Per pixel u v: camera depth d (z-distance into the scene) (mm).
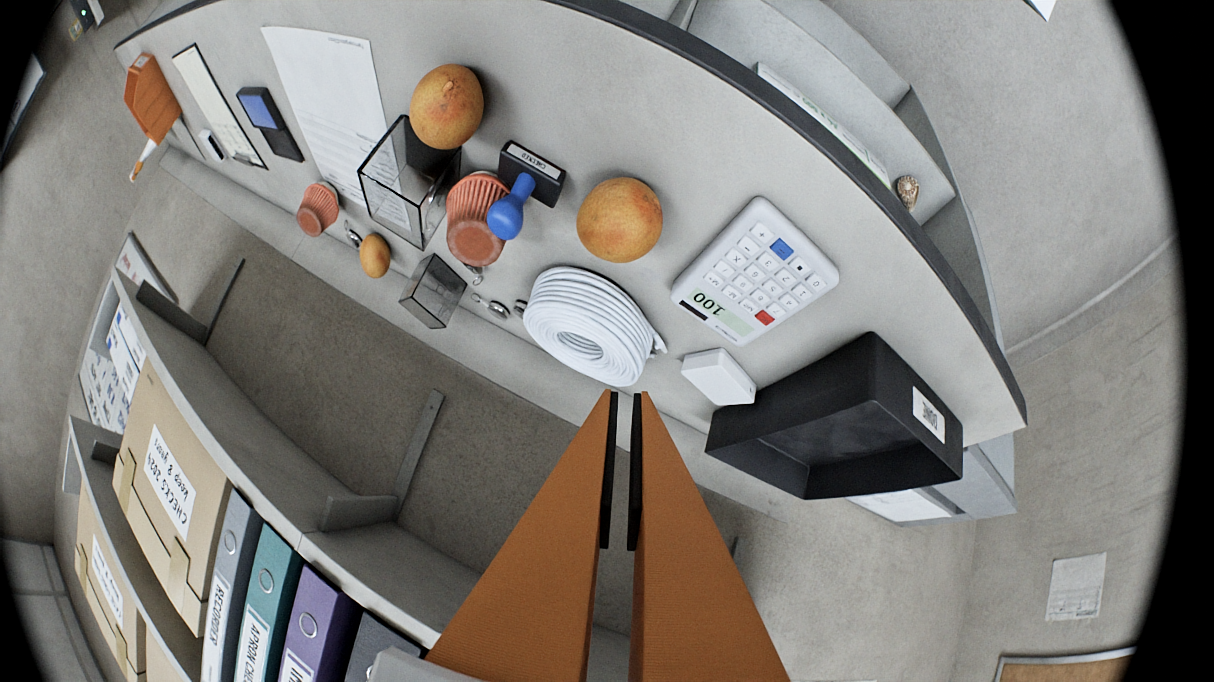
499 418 647
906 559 710
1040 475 511
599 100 223
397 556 410
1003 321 783
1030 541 469
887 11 451
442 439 617
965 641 610
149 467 235
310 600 252
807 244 229
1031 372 669
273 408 556
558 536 53
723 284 301
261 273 622
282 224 648
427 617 300
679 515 56
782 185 212
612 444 76
